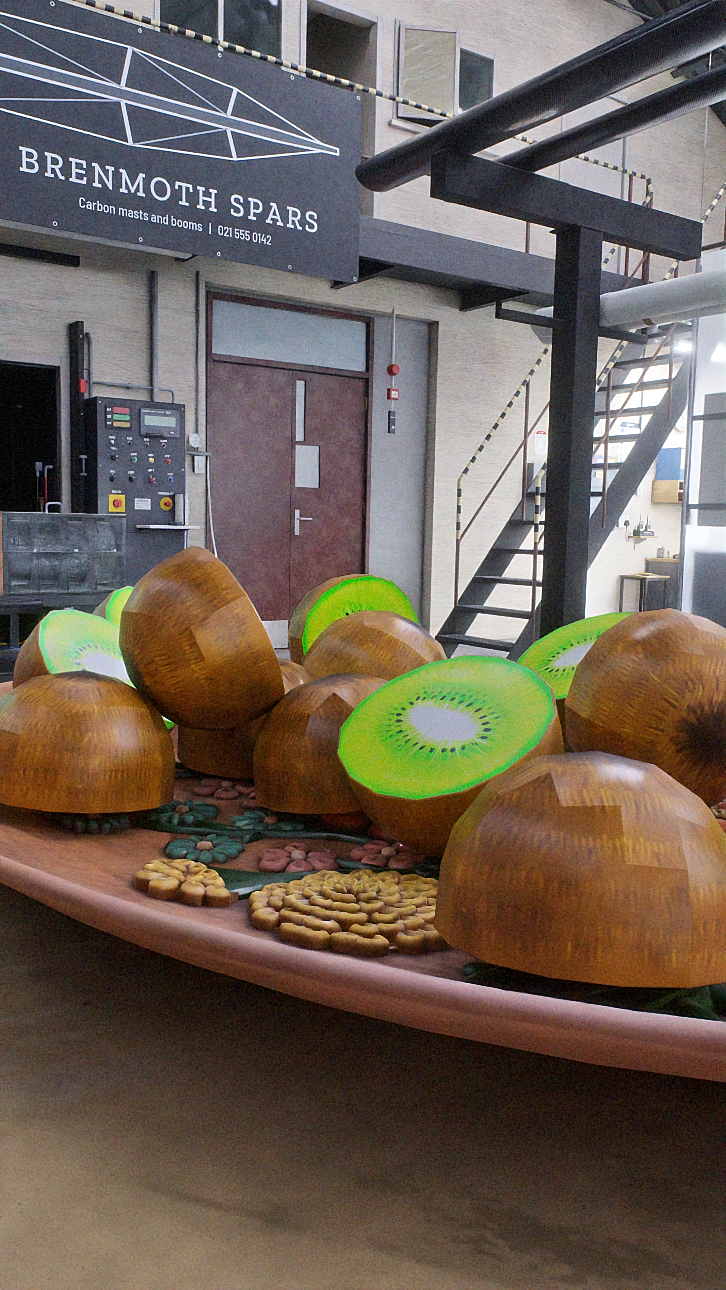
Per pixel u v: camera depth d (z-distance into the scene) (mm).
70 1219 141
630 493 7367
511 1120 167
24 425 7447
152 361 7085
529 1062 186
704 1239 140
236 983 215
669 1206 147
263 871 252
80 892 172
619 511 7321
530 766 184
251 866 255
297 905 211
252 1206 145
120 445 6690
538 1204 147
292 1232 140
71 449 6875
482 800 184
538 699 248
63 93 5644
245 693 287
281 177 6451
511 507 9206
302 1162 155
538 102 4419
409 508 8707
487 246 7464
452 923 176
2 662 5417
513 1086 177
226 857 258
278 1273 132
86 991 210
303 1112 168
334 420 8218
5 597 4837
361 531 8481
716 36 3754
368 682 291
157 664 283
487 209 5183
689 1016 169
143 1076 178
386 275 8136
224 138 6207
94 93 5739
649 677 262
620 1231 141
